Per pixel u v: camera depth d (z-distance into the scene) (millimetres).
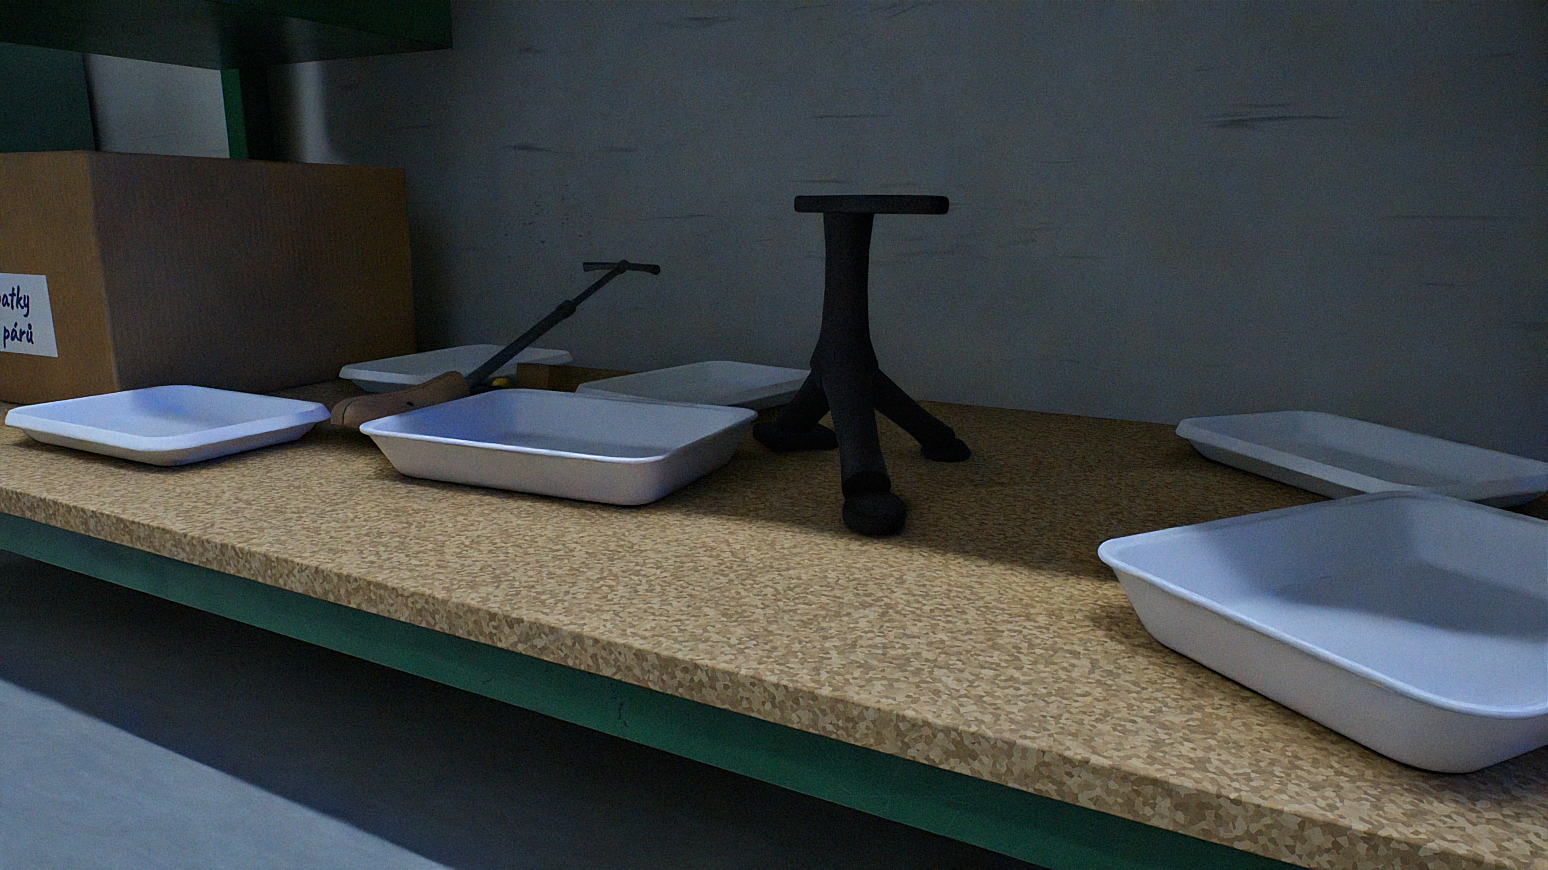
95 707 722
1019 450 754
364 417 726
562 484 605
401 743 677
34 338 867
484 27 1139
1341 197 778
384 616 489
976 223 917
